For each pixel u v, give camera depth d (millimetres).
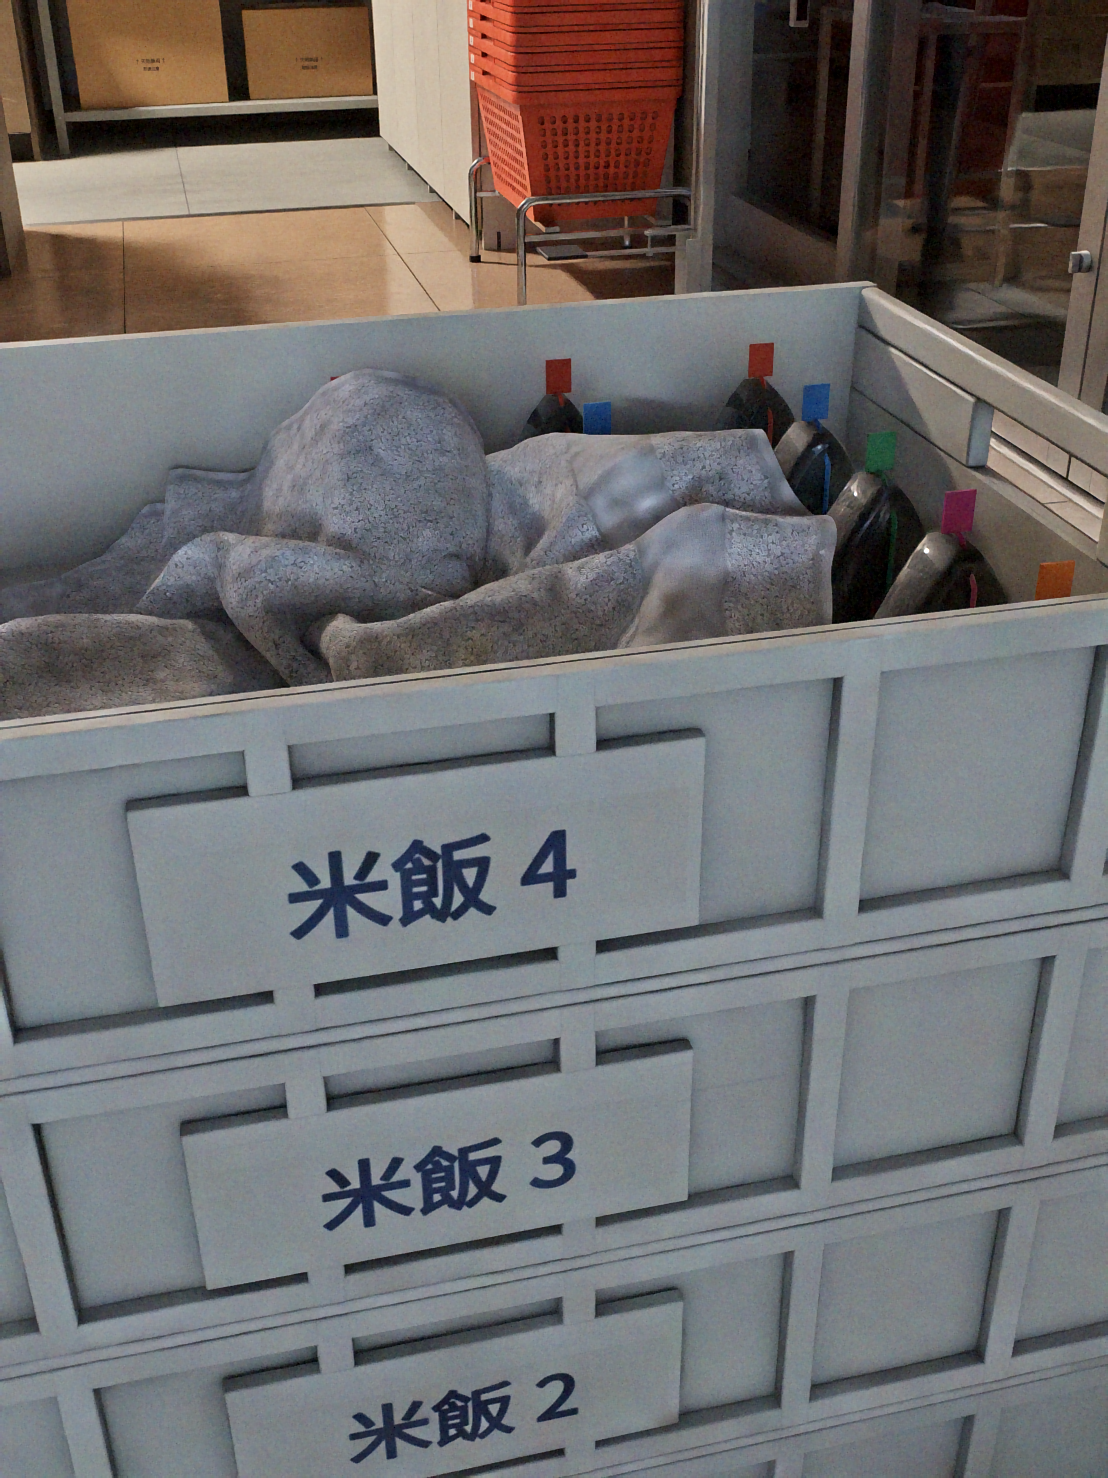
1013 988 534
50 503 764
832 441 700
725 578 548
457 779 435
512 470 684
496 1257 526
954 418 725
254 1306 511
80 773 417
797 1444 612
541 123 2955
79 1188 481
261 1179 485
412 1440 558
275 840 431
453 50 3535
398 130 4461
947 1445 649
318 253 3576
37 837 422
